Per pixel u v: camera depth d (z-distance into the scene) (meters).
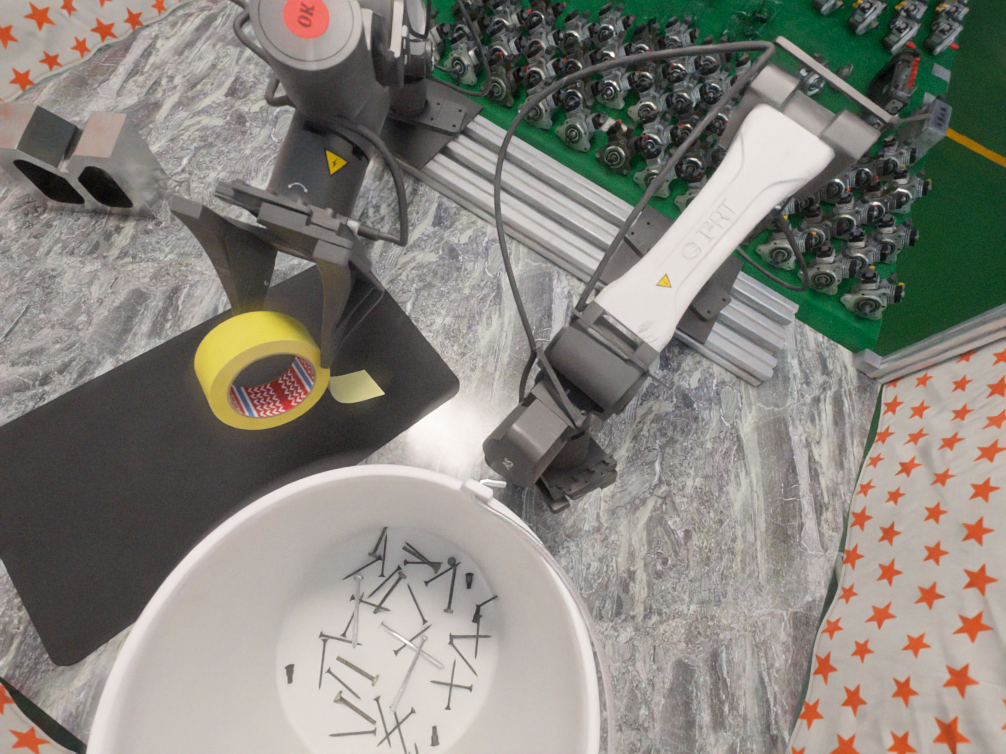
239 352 0.324
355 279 0.354
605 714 0.553
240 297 0.342
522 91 1.880
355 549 0.574
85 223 0.688
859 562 0.644
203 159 0.763
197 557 0.306
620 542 0.632
